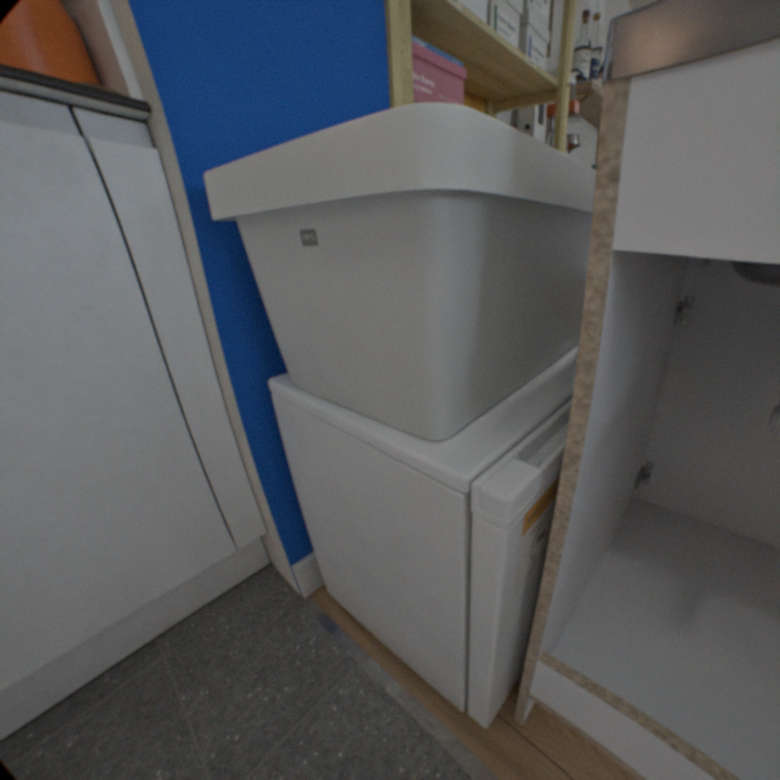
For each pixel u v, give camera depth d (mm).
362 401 411
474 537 345
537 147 284
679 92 179
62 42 393
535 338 479
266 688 582
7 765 486
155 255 461
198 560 616
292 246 358
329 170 255
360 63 549
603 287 244
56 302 398
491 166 239
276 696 571
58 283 395
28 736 521
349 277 329
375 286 314
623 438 469
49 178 371
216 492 618
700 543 732
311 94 506
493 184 247
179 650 633
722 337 655
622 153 206
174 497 560
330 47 506
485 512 323
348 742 516
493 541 330
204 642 649
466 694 523
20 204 361
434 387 336
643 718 376
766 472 680
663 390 761
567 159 337
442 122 204
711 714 452
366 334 352
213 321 502
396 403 374
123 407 475
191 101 402
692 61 171
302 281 375
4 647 440
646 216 211
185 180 419
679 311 636
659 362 606
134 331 464
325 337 397
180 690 574
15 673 455
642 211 212
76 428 439
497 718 548
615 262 243
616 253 240
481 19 745
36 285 383
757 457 682
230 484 637
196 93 403
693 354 699
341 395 433
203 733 522
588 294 252
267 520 694
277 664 620
